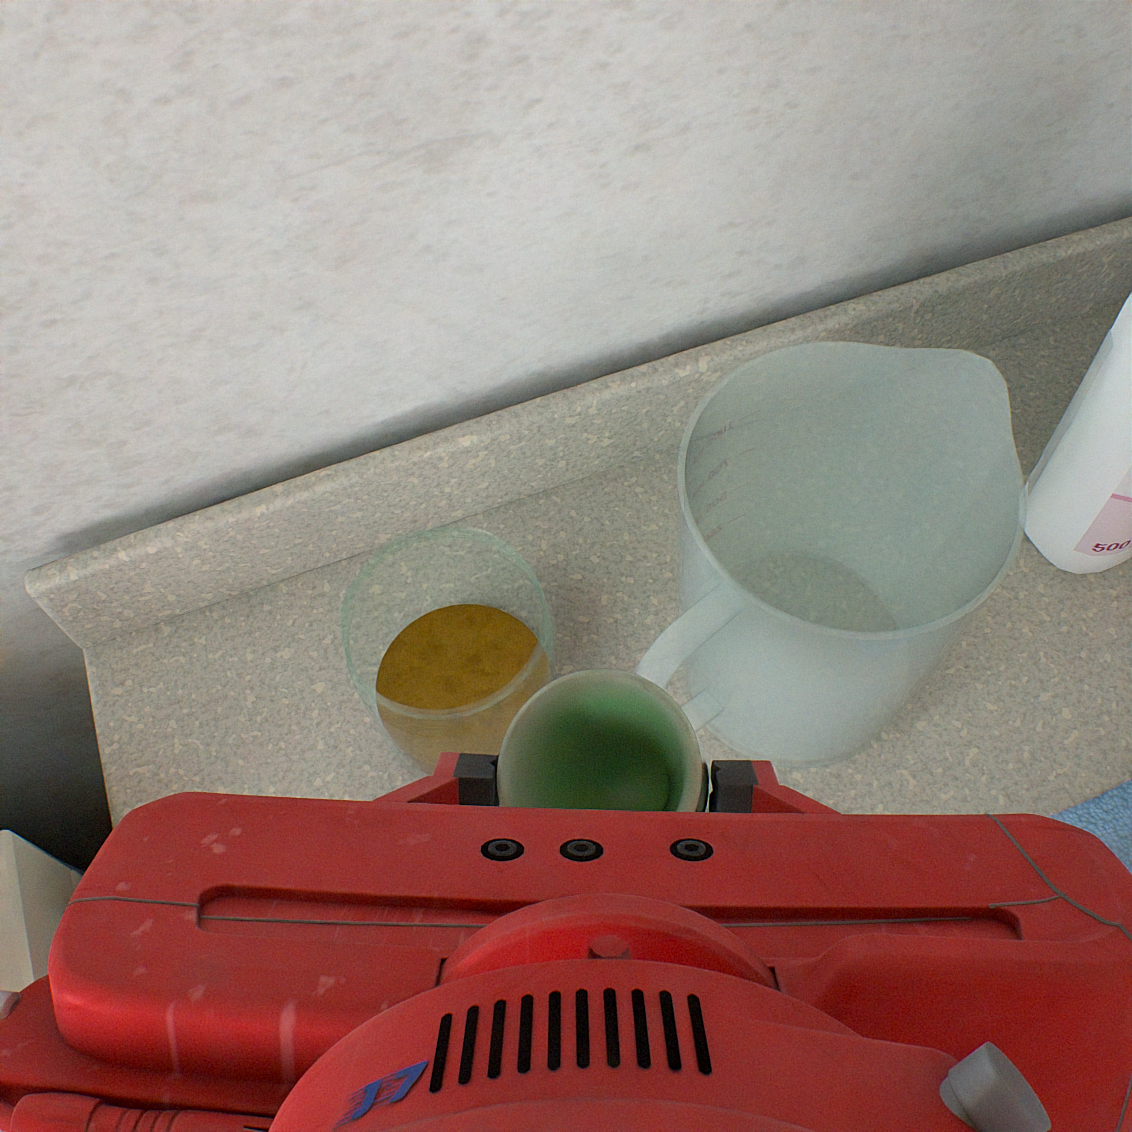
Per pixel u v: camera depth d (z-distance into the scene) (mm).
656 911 162
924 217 492
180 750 470
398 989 163
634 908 162
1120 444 410
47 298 360
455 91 352
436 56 338
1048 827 210
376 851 204
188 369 413
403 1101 106
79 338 380
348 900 191
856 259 502
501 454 486
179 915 180
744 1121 97
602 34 352
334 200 372
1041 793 439
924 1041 153
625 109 383
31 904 425
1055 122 465
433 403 483
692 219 443
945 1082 108
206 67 312
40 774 636
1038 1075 153
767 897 190
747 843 208
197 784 462
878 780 447
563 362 492
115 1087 156
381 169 368
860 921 186
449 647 465
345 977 165
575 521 517
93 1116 148
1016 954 155
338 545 500
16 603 492
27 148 311
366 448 493
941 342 537
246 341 412
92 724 609
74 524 462
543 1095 101
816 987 158
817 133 425
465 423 474
